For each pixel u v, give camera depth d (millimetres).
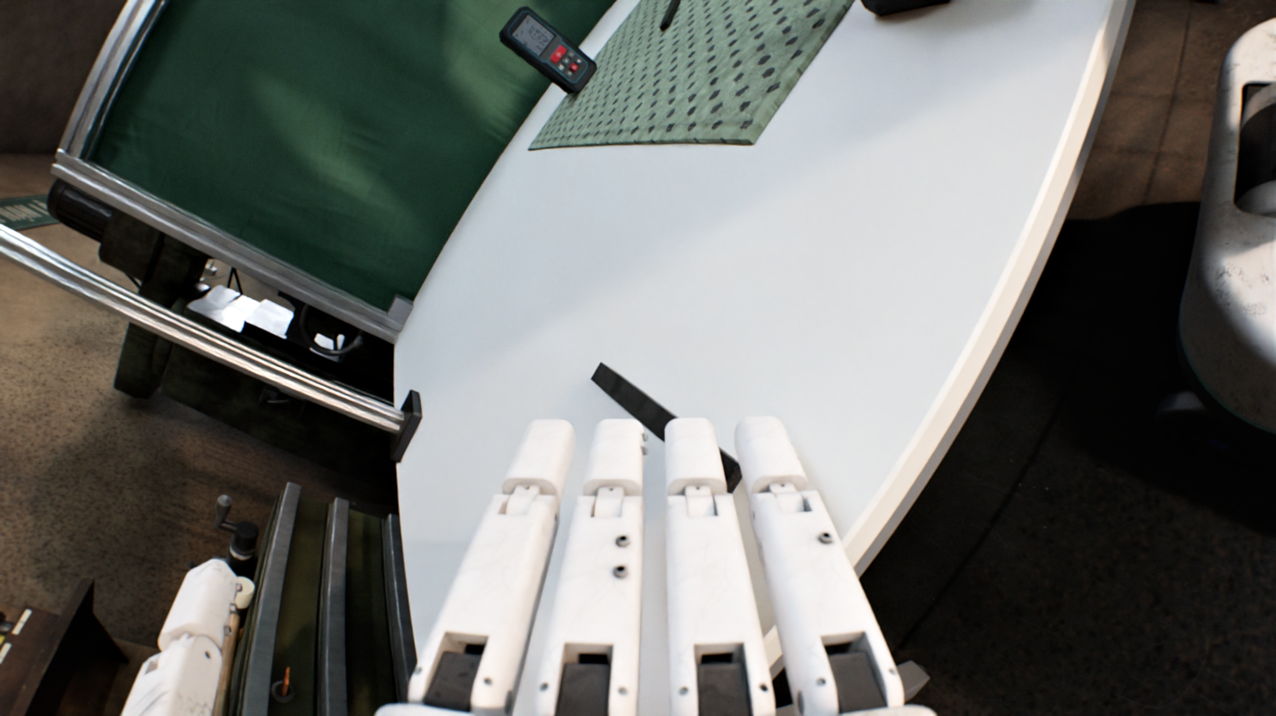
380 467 1495
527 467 109
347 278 728
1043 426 610
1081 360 592
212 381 1114
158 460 988
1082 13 98
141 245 905
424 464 376
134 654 547
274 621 409
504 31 447
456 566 260
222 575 90
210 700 61
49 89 1474
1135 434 492
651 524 162
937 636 608
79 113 374
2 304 842
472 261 544
